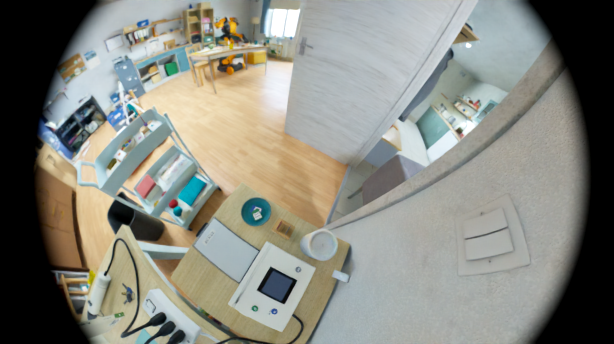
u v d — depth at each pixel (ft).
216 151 3.841
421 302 0.307
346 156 4.592
